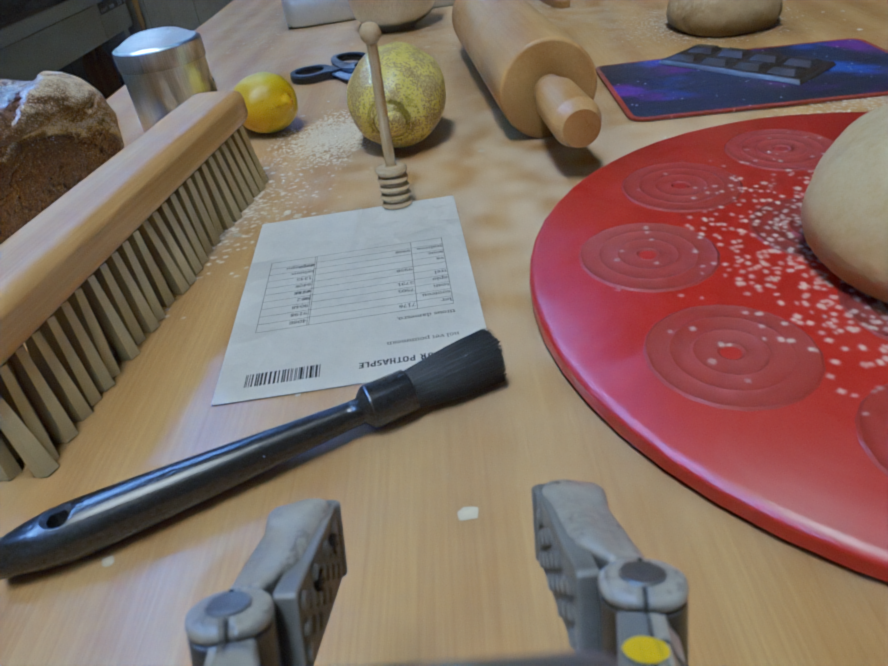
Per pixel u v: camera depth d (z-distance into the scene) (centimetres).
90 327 30.6
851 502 20.0
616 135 48.6
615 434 25.1
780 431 22.6
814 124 43.1
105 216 31.4
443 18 89.2
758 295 28.9
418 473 24.7
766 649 18.0
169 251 37.1
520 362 29.1
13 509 25.7
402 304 33.8
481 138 51.4
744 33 66.2
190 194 39.9
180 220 38.4
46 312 27.5
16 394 26.1
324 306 34.6
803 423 22.7
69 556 22.5
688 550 20.7
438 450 25.5
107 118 46.0
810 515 19.8
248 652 8.1
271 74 55.7
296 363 30.9
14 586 22.7
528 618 19.6
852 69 53.6
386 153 41.3
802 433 22.4
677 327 27.8
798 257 30.9
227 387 30.1
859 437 21.9
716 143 42.4
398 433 26.5
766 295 28.8
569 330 28.6
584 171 44.2
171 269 36.8
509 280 34.6
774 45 62.2
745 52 58.2
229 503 24.6
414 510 23.3
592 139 41.2
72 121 43.6
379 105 39.7
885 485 20.3
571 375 26.9
